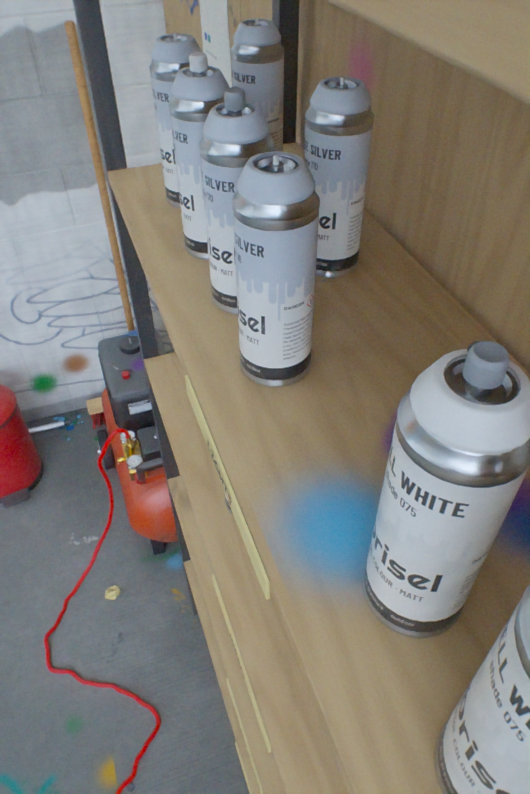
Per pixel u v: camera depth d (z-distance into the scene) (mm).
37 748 1581
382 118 714
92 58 770
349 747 334
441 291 648
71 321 2192
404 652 371
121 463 1888
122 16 1622
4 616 1844
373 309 625
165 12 1621
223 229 557
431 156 640
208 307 629
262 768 954
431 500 286
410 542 315
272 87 747
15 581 1928
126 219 767
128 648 1772
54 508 2130
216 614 1138
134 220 764
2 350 2173
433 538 303
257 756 966
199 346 584
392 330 600
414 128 657
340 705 349
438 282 687
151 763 1555
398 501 307
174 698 1671
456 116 585
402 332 597
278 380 537
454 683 358
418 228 699
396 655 370
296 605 394
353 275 671
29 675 1717
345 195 602
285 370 530
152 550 2007
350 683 358
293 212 430
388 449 489
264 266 457
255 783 1247
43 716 1638
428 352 575
